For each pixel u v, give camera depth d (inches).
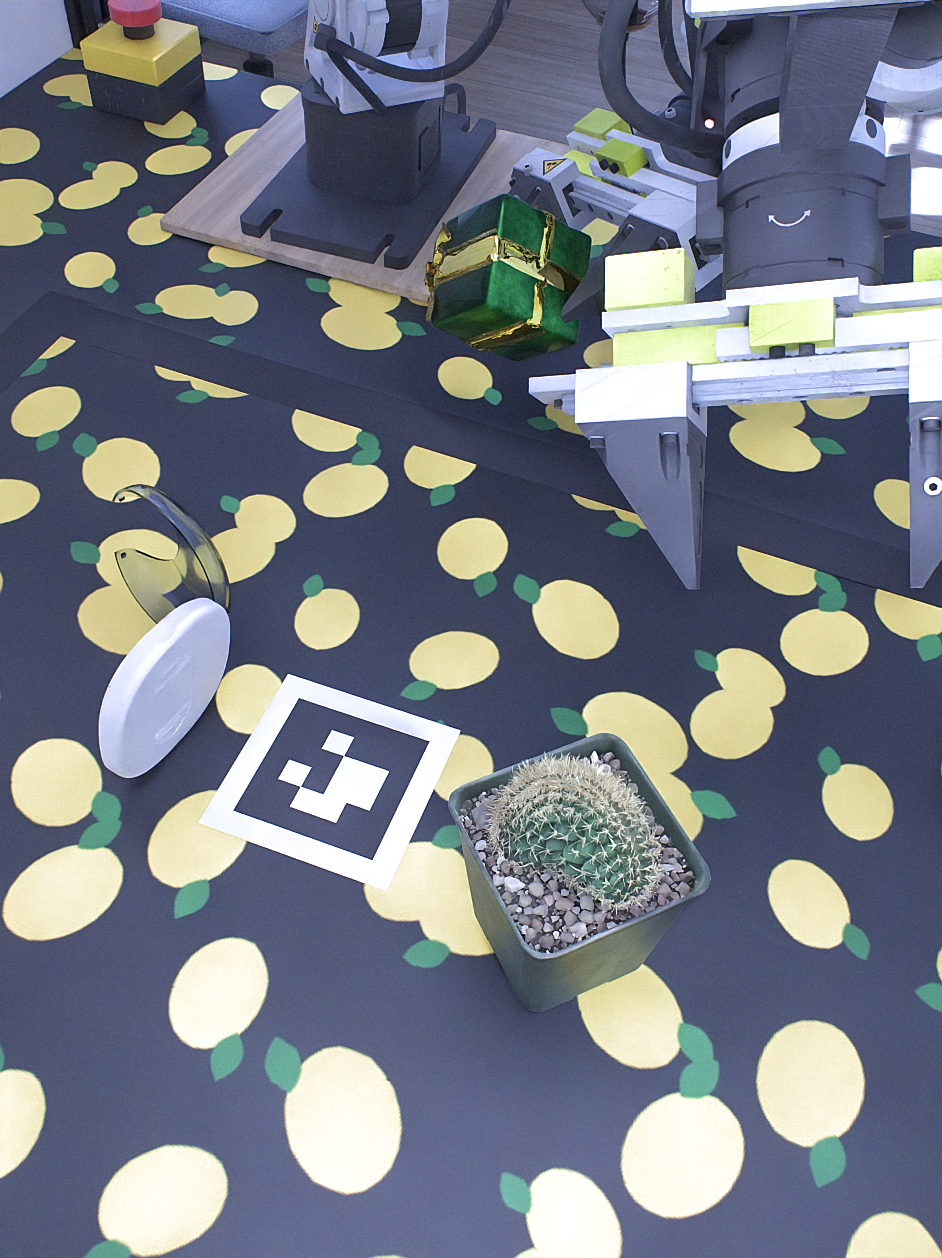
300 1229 17.41
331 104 32.59
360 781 22.43
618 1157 18.24
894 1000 20.05
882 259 16.84
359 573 25.89
